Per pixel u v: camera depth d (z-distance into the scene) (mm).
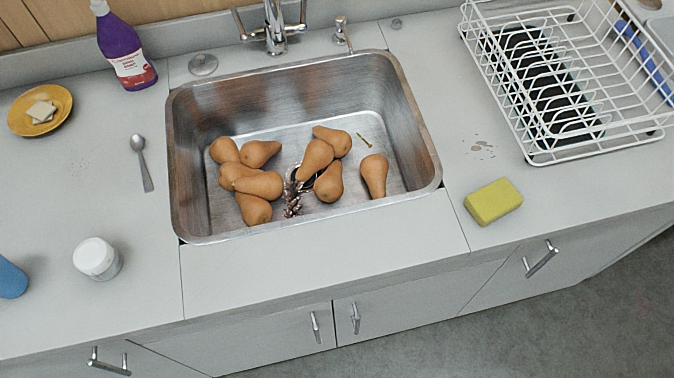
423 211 824
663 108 940
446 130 914
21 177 867
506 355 1556
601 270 1610
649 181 852
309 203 1048
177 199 838
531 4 1103
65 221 819
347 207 827
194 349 1021
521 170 866
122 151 895
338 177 1021
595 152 856
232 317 871
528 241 818
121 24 844
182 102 989
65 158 888
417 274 918
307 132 1147
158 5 923
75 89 978
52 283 761
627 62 1006
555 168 868
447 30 1057
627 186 847
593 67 970
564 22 1071
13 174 871
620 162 873
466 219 816
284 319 975
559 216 817
